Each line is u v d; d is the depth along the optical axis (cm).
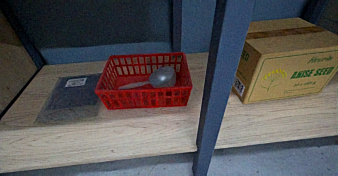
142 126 54.5
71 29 79.4
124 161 63.2
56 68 82.5
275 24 63.1
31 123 57.1
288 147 65.1
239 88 60.9
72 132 53.7
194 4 77.6
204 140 42.2
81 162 47.0
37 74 79.2
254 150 64.7
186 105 60.2
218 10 24.5
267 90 57.0
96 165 62.5
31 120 58.1
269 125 53.1
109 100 56.6
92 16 76.6
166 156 64.1
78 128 54.8
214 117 36.7
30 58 78.2
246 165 60.5
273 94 58.9
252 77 52.6
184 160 62.7
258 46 50.8
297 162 60.7
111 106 61.4
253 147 65.6
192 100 62.6
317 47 49.1
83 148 49.4
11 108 62.8
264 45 51.2
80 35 81.6
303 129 51.5
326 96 61.7
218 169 59.8
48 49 84.4
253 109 58.3
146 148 48.6
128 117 57.6
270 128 52.2
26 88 71.5
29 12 73.1
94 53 88.3
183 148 48.2
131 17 78.6
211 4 78.4
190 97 63.9
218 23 24.9
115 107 59.6
